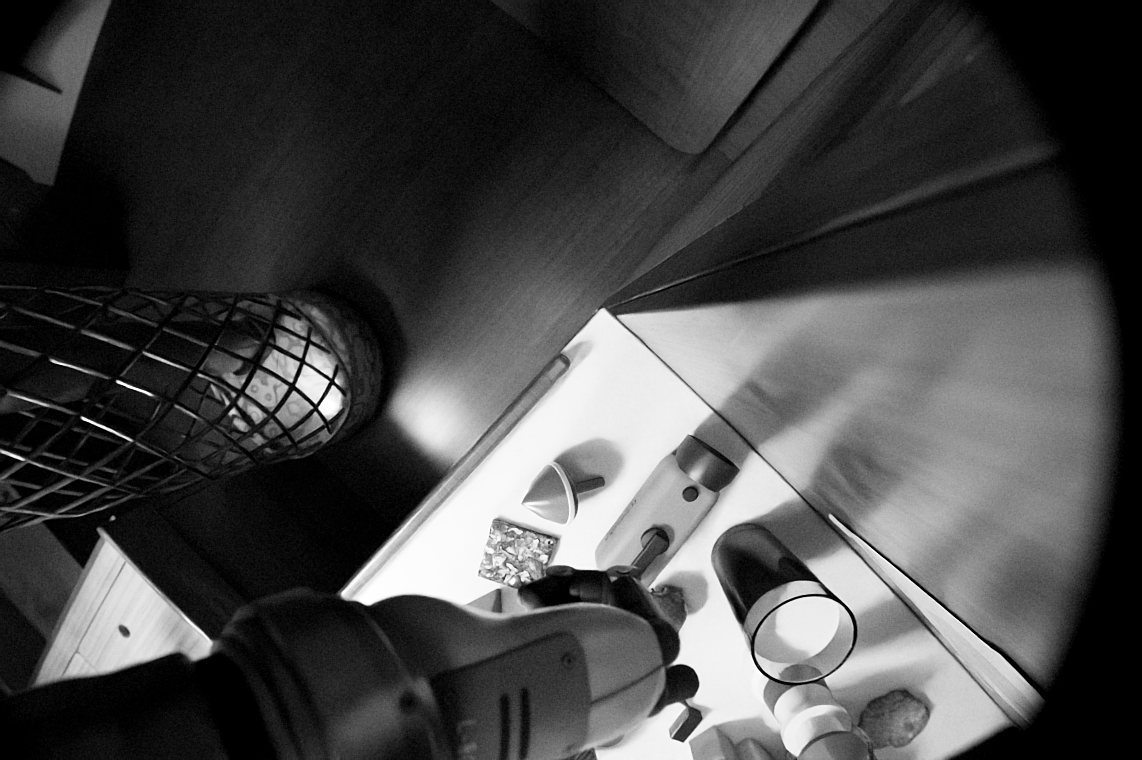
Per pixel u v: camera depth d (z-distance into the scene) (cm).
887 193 6.1
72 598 76.4
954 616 18.6
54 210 114.7
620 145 101.9
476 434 117.4
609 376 37.8
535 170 105.3
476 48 102.1
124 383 52.6
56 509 49.3
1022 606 8.6
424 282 112.8
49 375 53.1
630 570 17.5
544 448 39.4
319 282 116.3
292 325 99.9
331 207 112.7
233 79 110.3
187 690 6.7
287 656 7.5
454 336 114.1
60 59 110.0
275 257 116.7
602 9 72.2
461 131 105.8
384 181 110.0
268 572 84.5
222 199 116.0
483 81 103.3
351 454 122.8
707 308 11.6
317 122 109.6
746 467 37.5
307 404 102.4
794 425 15.0
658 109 88.6
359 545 109.3
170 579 67.6
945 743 39.2
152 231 120.2
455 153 106.9
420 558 42.7
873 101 12.2
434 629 10.3
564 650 11.1
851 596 38.1
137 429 131.4
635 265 105.9
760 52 54.8
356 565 103.3
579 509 39.9
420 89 105.3
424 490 121.7
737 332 11.1
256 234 116.4
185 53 110.7
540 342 111.6
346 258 114.3
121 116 116.0
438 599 11.3
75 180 121.1
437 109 105.6
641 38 71.8
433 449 119.5
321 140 110.2
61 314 61.7
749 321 9.5
